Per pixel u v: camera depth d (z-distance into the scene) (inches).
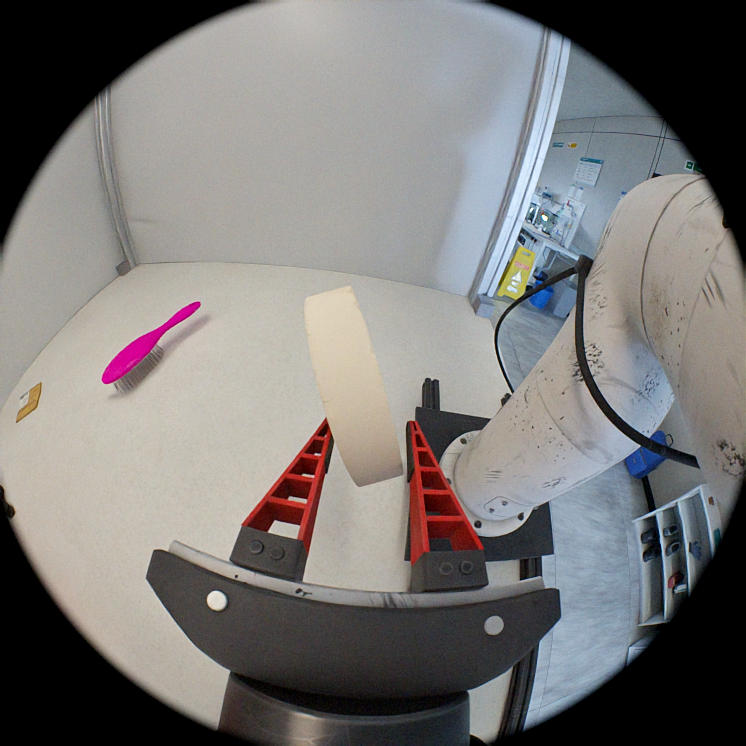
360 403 3.63
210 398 12.08
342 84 10.22
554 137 93.43
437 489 3.70
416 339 17.17
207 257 22.39
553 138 94.87
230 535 7.94
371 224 18.89
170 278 20.28
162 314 16.33
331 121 12.62
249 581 2.02
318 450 4.29
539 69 6.06
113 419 9.86
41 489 5.27
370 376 3.63
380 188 16.50
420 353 16.27
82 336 13.55
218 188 16.74
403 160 14.56
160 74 6.25
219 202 17.81
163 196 16.67
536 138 9.95
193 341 14.71
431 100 10.60
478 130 11.65
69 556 4.15
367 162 15.01
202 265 22.25
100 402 10.27
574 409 4.17
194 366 13.34
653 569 24.29
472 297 21.83
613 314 3.46
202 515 8.18
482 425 11.77
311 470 3.90
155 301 17.48
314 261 22.11
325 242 20.57
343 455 3.80
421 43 6.96
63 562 3.71
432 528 3.02
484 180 14.49
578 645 18.92
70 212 10.29
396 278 22.39
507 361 71.86
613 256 3.15
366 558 8.21
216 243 21.13
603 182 64.23
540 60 5.43
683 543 20.28
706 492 17.69
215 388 12.55
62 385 10.06
